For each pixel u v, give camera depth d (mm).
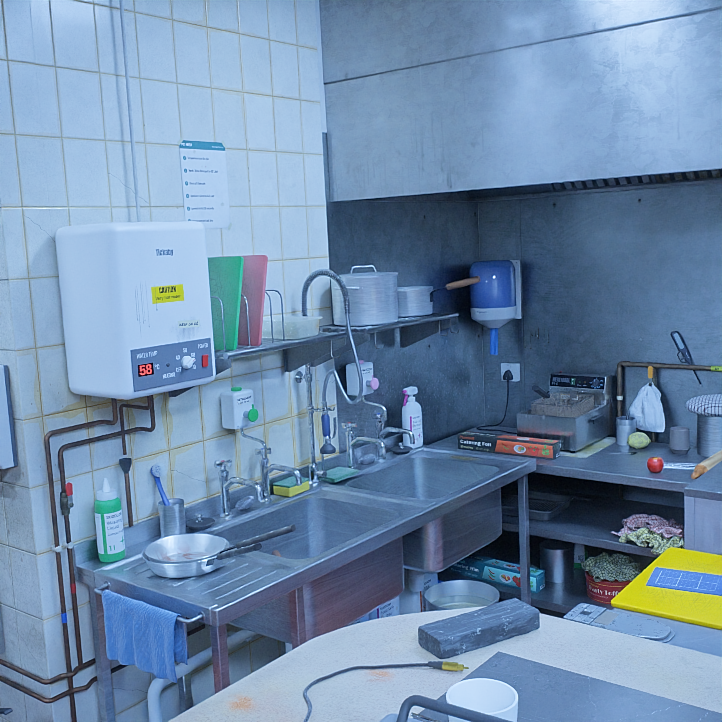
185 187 3021
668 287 3979
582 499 4195
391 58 3335
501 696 1027
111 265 2465
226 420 3152
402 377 4068
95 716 2828
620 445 4017
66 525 2683
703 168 2702
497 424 4527
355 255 3760
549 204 4279
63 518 2705
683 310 3952
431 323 3896
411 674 1319
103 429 2807
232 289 2840
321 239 3584
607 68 2841
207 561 2586
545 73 2972
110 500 2717
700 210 3849
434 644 1367
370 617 3546
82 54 2689
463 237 4425
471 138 3177
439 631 1384
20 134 2541
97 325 2536
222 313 2819
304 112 3473
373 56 3384
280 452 3451
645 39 2756
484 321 4339
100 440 2770
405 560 3362
